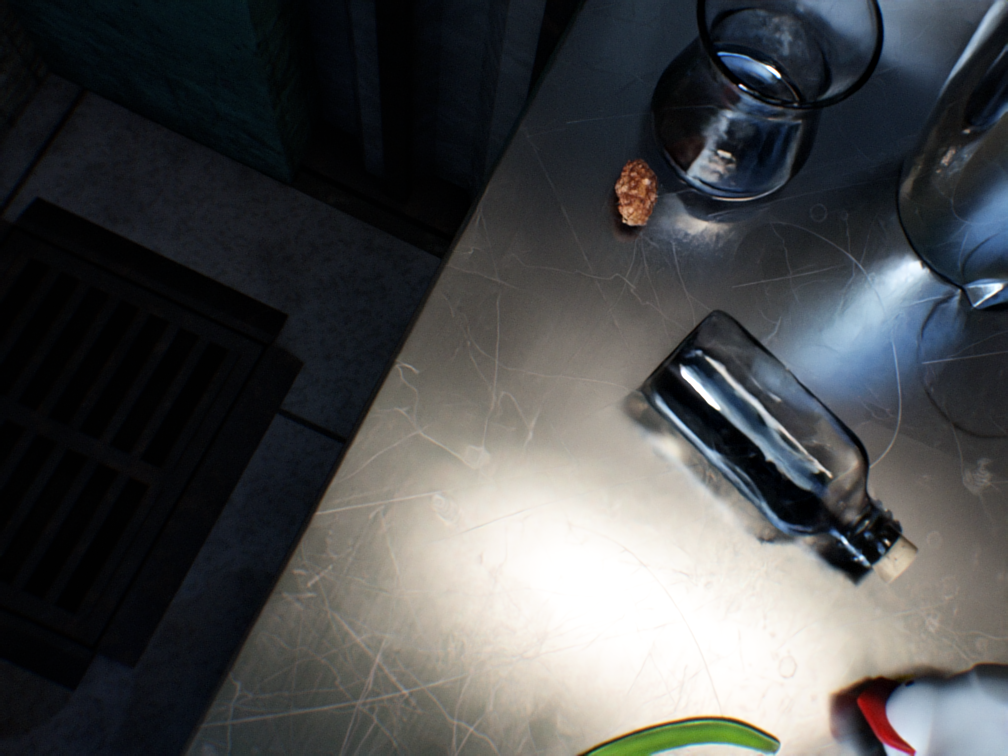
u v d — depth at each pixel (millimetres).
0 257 1162
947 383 451
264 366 1180
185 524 1128
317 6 1025
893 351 451
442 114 1117
